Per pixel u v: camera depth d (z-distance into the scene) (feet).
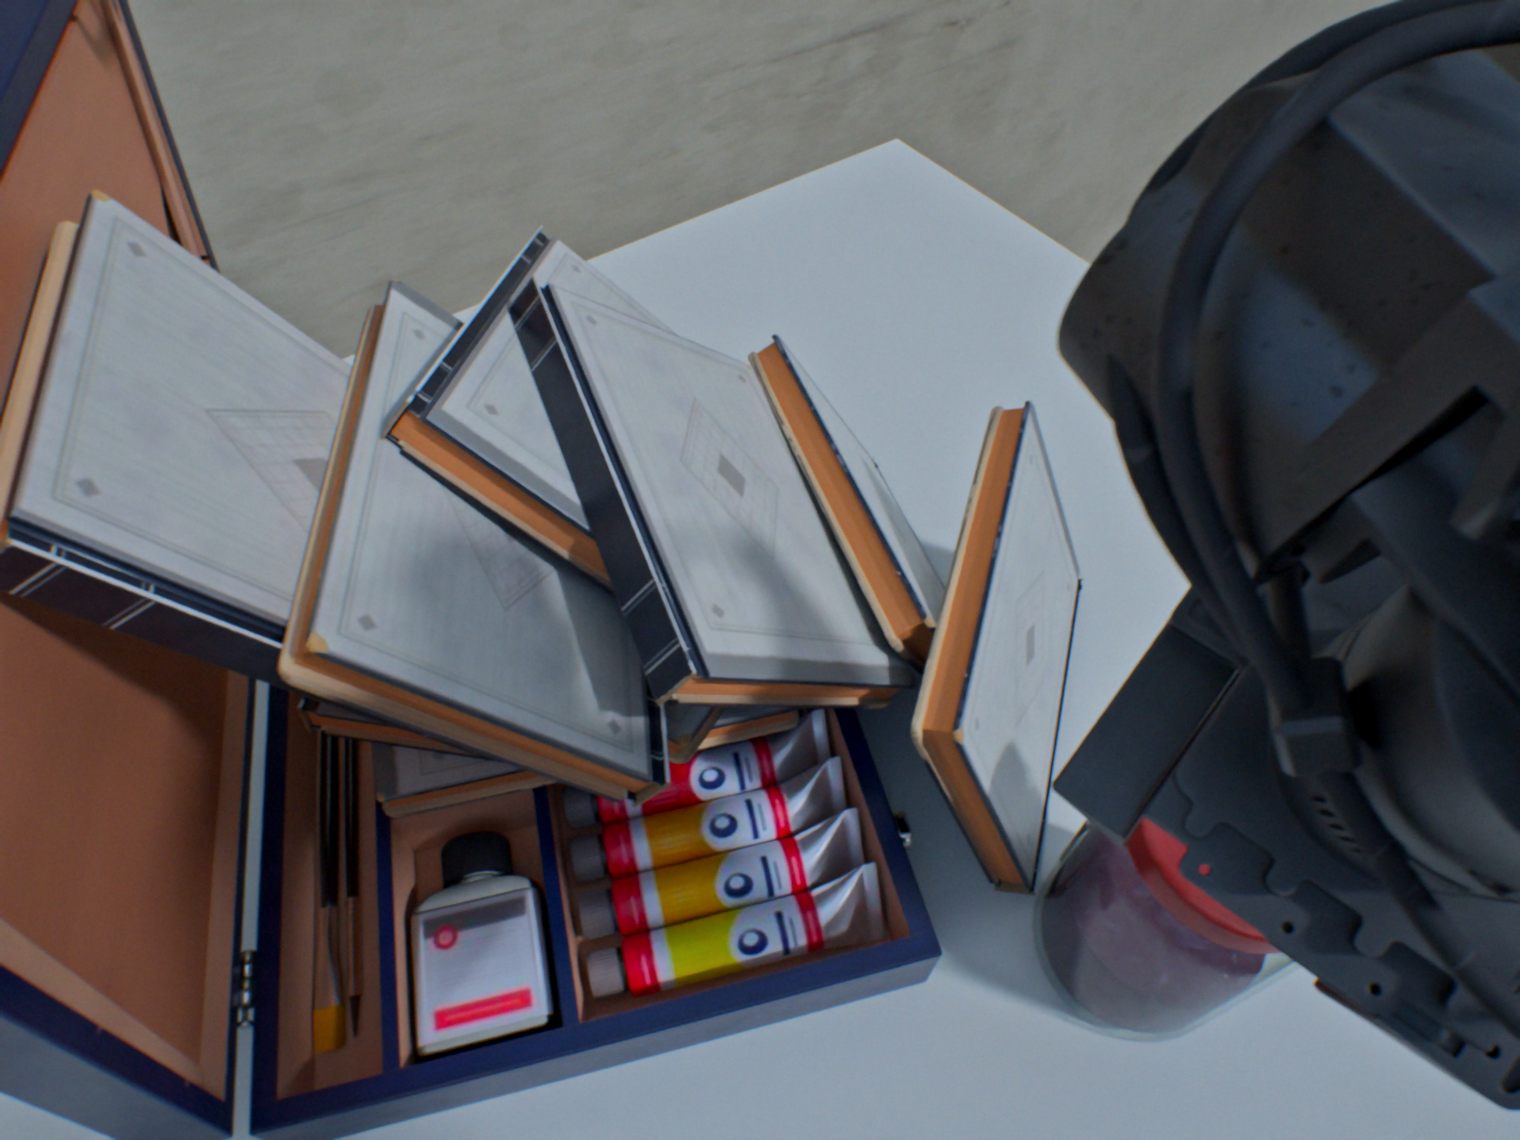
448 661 1.009
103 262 0.947
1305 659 0.509
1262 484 0.449
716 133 3.190
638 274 2.472
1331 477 0.423
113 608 0.837
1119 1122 1.322
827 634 1.282
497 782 1.423
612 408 1.257
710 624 1.111
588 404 1.240
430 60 2.481
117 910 0.994
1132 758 0.798
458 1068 1.222
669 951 1.363
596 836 1.479
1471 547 0.387
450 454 1.136
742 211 2.651
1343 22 0.433
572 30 2.657
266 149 2.383
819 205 2.673
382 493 1.072
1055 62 3.981
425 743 1.392
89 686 0.991
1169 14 4.226
